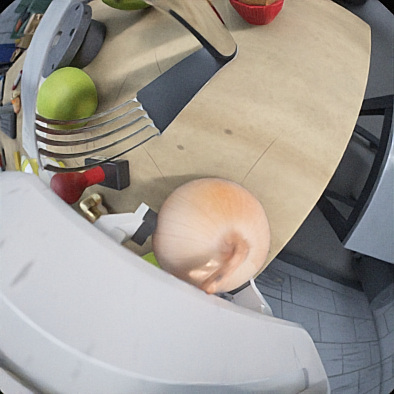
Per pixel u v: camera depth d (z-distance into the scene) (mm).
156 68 102
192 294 53
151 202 163
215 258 68
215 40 56
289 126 93
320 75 67
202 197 79
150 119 125
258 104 94
